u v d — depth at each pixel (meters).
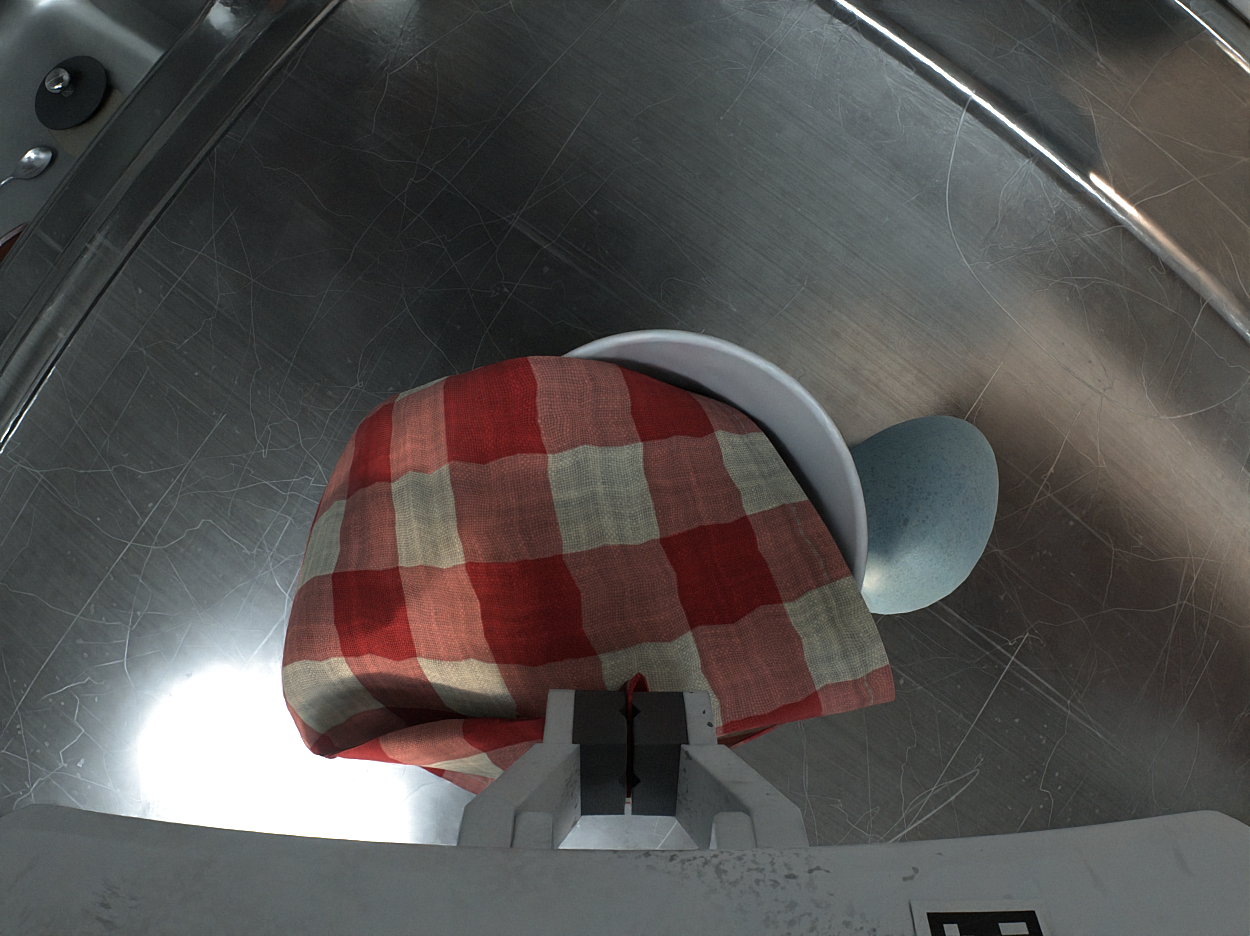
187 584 0.291
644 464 0.170
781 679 0.164
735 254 0.309
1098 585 0.309
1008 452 0.310
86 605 0.289
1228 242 0.288
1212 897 0.090
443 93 0.308
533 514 0.163
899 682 0.302
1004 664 0.305
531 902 0.095
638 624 0.163
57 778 0.284
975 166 0.317
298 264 0.301
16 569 0.288
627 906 0.095
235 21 0.312
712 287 0.308
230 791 0.288
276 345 0.299
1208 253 0.301
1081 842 0.102
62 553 0.289
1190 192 0.281
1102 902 0.092
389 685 0.179
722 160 0.311
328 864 0.099
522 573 0.161
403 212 0.304
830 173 0.313
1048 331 0.314
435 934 0.090
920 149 0.316
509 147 0.308
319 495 0.296
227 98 0.303
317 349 0.299
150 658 0.289
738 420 0.190
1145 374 0.315
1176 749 0.307
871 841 0.298
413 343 0.301
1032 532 0.309
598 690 0.151
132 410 0.294
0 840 0.094
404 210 0.304
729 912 0.094
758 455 0.185
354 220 0.303
